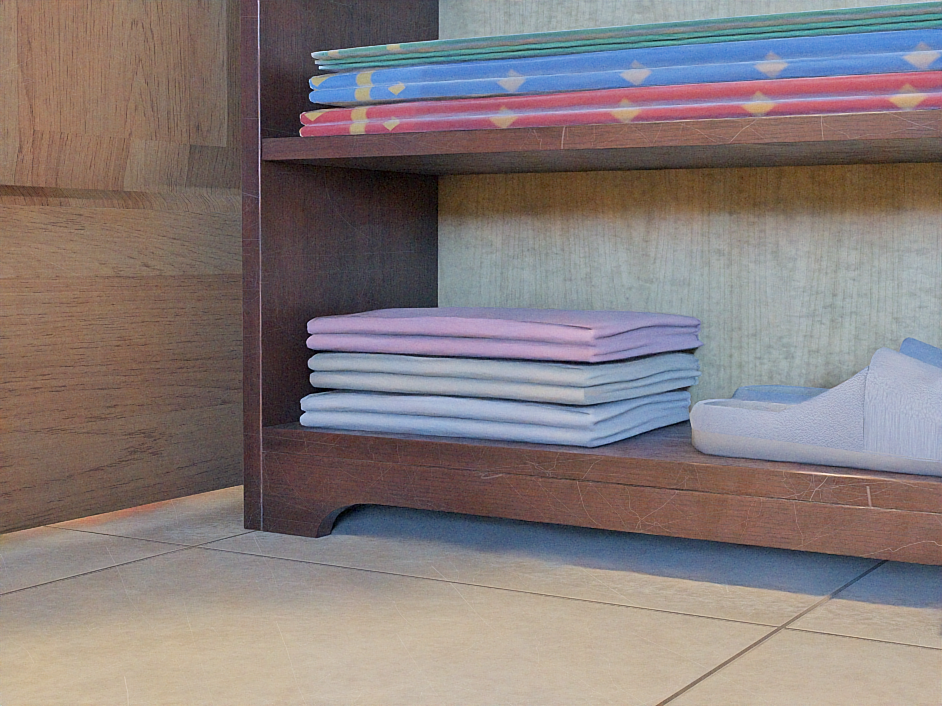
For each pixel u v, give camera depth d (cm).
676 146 92.7
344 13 117.4
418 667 75.2
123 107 114.3
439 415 105.6
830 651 78.5
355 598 89.9
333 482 107.4
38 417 107.6
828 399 92.0
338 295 118.1
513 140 98.5
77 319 110.5
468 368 104.1
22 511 106.7
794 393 110.6
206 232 122.5
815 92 89.2
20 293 105.8
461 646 79.2
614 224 121.8
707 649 78.8
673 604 88.7
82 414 111.3
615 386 102.6
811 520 89.3
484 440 103.4
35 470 107.6
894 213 110.1
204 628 82.7
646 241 120.4
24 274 106.0
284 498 109.7
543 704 69.1
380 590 92.1
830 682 72.8
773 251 115.0
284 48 111.1
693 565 99.7
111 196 113.9
